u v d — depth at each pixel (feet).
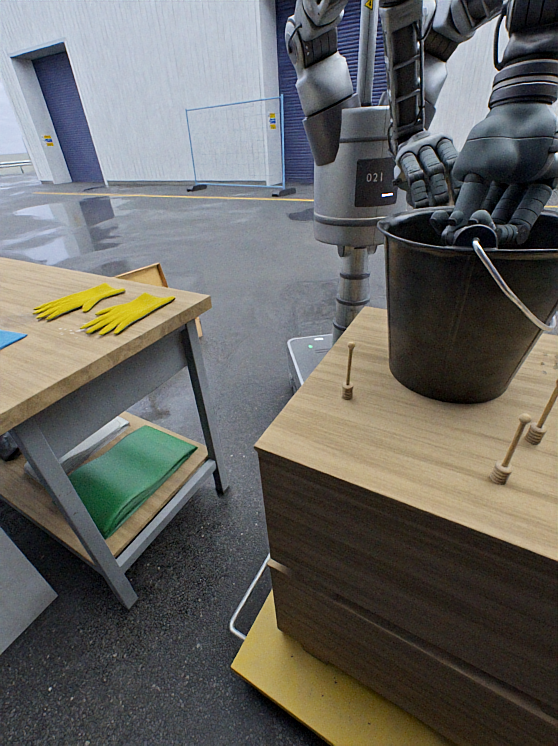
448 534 1.434
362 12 3.508
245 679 2.876
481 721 2.077
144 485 4.002
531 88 1.496
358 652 2.449
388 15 2.258
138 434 4.769
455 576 1.546
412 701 2.416
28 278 4.182
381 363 2.317
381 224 1.877
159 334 2.959
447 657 1.955
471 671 1.900
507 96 1.548
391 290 1.877
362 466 1.615
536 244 1.940
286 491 1.848
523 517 1.366
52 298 3.573
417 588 1.728
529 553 1.271
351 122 3.536
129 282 3.860
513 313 1.537
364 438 1.761
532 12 1.446
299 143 34.009
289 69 31.300
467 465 1.588
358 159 3.685
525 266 1.390
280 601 2.686
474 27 3.023
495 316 1.553
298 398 2.057
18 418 2.132
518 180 1.643
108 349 2.610
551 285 1.462
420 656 2.045
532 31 1.481
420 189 2.334
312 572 2.172
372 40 3.591
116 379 2.981
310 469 1.638
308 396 2.067
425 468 1.587
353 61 28.765
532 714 1.761
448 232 1.772
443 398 1.946
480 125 1.583
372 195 3.850
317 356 5.953
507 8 1.511
